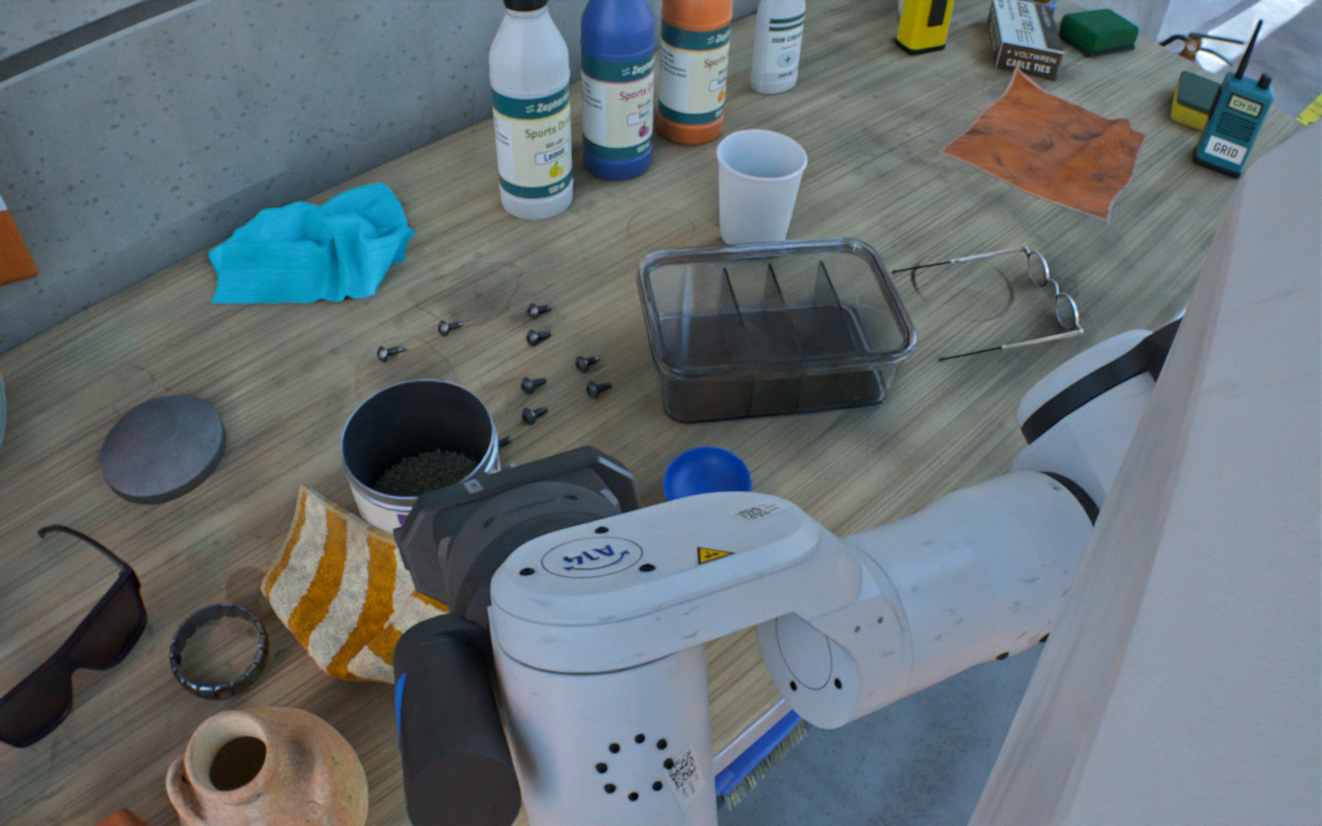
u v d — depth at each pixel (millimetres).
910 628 330
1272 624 59
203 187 832
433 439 666
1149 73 1175
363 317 807
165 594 621
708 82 937
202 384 751
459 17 918
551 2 985
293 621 599
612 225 898
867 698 326
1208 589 66
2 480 677
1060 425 396
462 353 782
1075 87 1128
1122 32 1183
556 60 788
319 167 911
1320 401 72
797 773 1419
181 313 807
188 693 574
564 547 308
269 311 810
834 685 335
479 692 309
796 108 1051
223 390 748
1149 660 65
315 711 573
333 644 592
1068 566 363
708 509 331
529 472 479
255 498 679
